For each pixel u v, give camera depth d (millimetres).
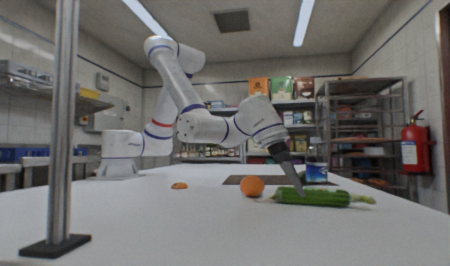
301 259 272
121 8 2037
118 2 1955
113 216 454
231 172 1357
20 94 1731
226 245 313
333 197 512
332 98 1817
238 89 3230
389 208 507
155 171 1443
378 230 369
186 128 557
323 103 2564
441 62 1408
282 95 2730
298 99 2696
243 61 3245
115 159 1039
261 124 570
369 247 304
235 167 1758
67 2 318
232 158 2722
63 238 309
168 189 768
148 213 474
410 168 1510
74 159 1507
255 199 606
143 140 1133
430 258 273
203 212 480
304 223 405
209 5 2000
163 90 1036
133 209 507
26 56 1839
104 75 2625
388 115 2050
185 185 782
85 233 360
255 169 1565
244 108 600
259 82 2790
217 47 2815
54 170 306
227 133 620
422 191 1606
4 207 530
